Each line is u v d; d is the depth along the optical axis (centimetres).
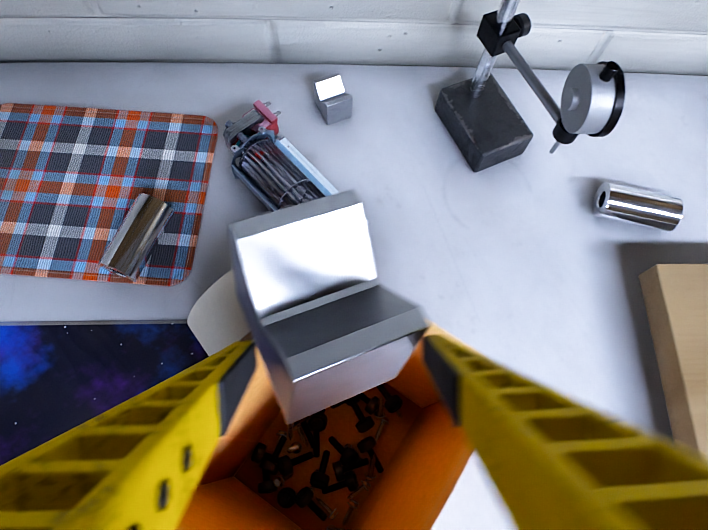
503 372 8.4
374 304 11.6
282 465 44.4
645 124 61.6
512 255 54.3
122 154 56.3
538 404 7.3
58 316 49.6
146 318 49.9
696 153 60.4
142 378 47.7
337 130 59.0
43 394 46.7
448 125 58.7
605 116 39.0
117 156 56.2
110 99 59.2
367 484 44.4
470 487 45.7
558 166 58.7
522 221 55.9
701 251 55.6
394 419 47.5
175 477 6.2
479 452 7.4
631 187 54.2
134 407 7.1
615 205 53.2
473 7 55.5
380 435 46.9
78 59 61.5
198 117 58.5
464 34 59.1
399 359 12.1
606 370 50.2
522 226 55.6
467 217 55.7
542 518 5.0
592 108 38.5
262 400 35.6
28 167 55.2
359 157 57.8
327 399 12.2
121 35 58.0
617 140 60.5
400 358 12.0
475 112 56.0
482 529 44.5
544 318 51.9
